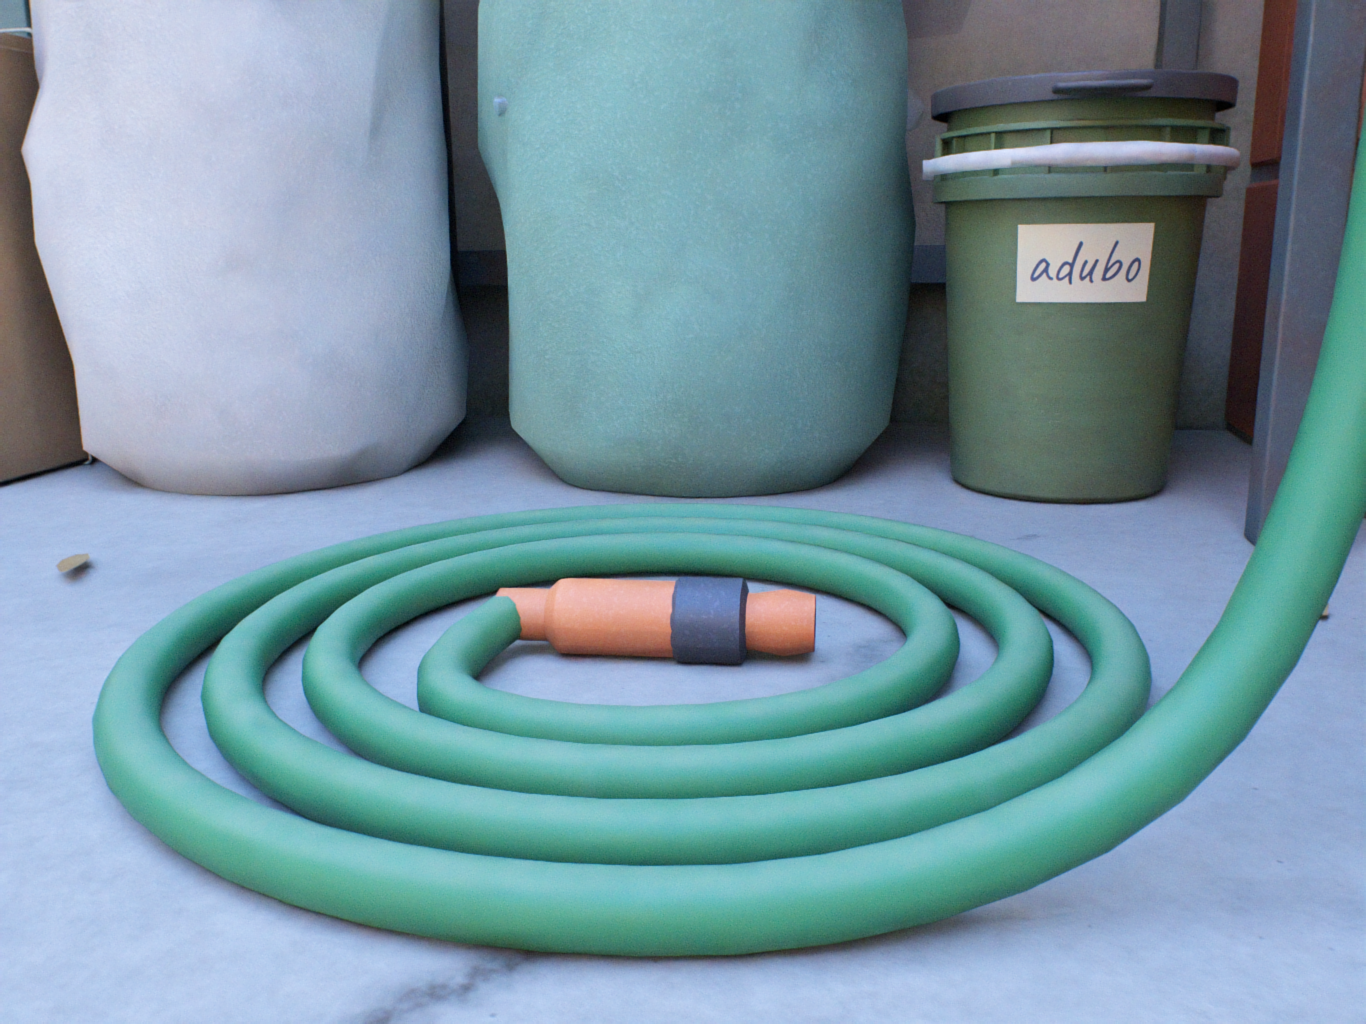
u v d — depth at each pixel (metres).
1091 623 0.436
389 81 0.748
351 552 0.547
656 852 0.286
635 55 0.652
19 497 0.756
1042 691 0.389
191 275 0.695
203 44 0.665
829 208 0.681
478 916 0.259
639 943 0.255
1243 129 0.907
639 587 0.445
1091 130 0.637
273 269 0.710
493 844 0.292
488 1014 0.245
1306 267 0.559
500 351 1.065
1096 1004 0.246
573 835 0.288
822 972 0.258
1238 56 0.896
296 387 0.722
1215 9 0.892
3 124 0.775
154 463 0.747
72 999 0.252
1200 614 0.496
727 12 0.643
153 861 0.308
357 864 0.270
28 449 0.806
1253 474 0.602
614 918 0.255
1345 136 0.544
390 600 0.476
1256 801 0.334
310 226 0.711
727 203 0.670
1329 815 0.325
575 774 0.321
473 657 0.415
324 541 0.640
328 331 0.728
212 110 0.672
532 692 0.420
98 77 0.684
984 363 0.703
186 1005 0.250
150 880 0.299
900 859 0.261
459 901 0.261
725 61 0.649
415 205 0.757
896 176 0.731
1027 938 0.270
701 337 0.666
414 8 0.759
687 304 0.665
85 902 0.289
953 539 0.550
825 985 0.253
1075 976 0.256
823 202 0.676
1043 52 0.922
